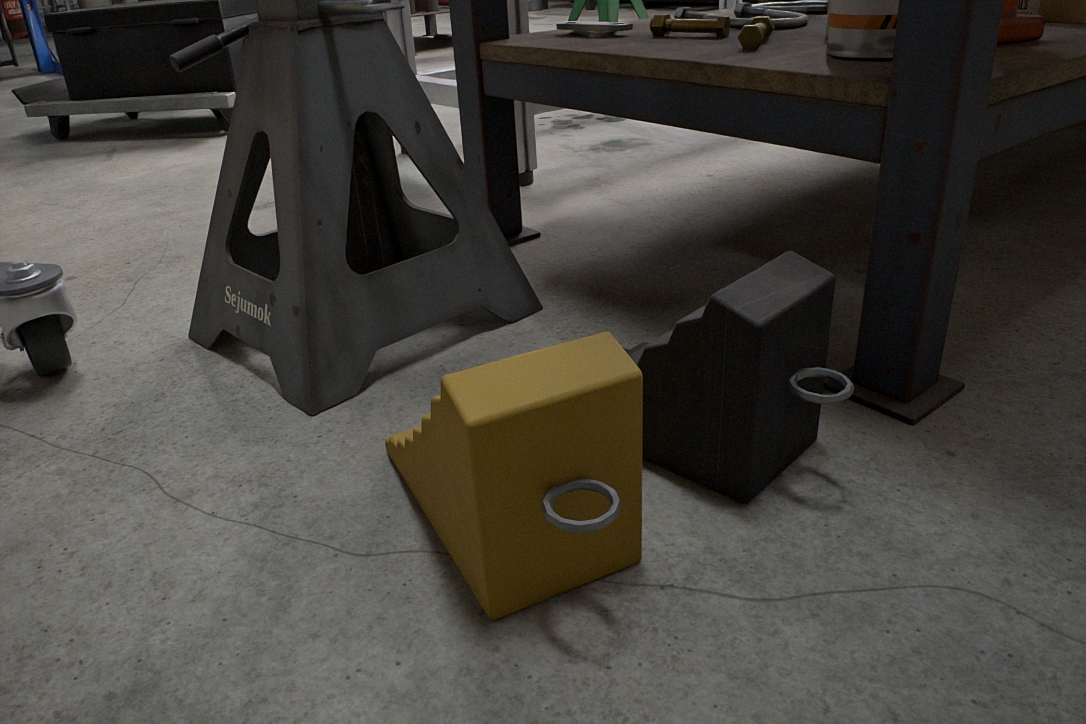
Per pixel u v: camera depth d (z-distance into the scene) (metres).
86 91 1.766
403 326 0.709
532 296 0.810
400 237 0.927
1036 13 0.859
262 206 1.226
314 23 0.642
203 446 0.621
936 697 0.382
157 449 0.620
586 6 4.554
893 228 0.571
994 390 0.634
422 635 0.438
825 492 0.531
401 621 0.448
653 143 1.461
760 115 0.635
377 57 0.683
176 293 0.918
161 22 1.672
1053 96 0.616
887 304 0.596
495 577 0.430
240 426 0.646
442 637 0.436
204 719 0.393
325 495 0.557
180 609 0.463
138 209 1.257
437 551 0.499
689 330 0.501
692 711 0.385
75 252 1.079
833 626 0.427
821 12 0.983
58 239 1.140
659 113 0.719
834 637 0.420
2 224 1.233
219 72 1.711
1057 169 1.199
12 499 0.569
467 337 0.772
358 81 0.671
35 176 1.529
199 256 1.031
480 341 0.762
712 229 1.017
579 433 0.418
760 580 0.462
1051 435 0.573
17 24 6.022
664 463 0.561
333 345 0.664
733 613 0.440
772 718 0.378
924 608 0.434
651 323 0.778
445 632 0.439
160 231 1.142
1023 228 0.969
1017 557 0.464
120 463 0.605
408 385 0.693
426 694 0.402
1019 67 0.583
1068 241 0.923
